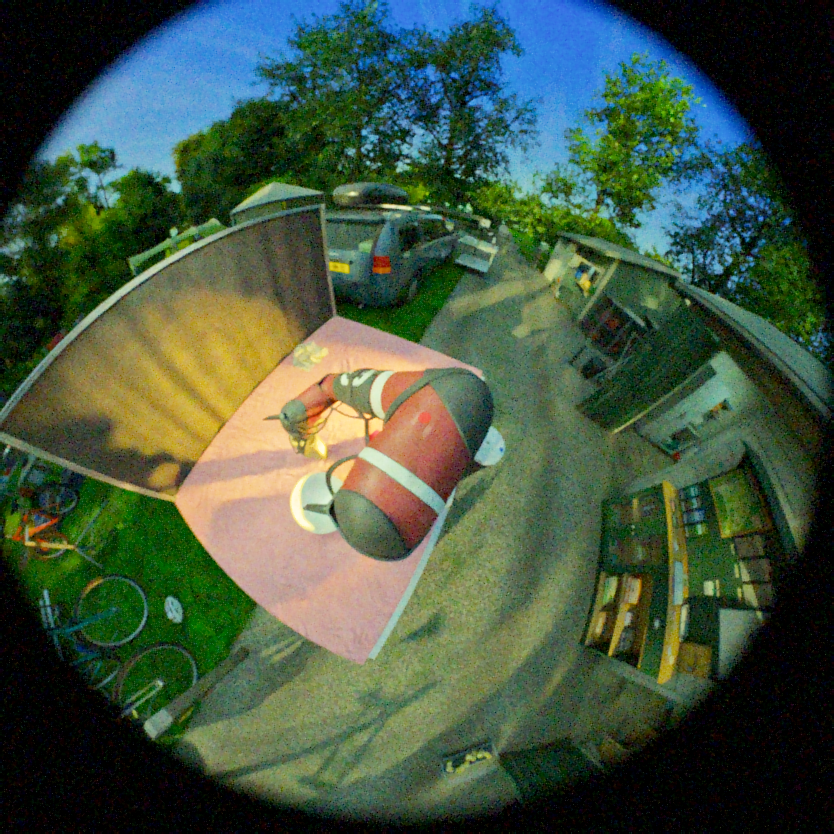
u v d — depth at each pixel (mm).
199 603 517
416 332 2730
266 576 485
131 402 325
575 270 4320
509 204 31347
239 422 896
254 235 609
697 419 1162
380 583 558
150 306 323
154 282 303
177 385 543
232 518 599
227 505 627
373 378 317
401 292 2641
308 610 435
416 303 3200
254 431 883
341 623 423
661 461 1661
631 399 1520
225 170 6101
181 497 560
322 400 476
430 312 3123
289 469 803
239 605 651
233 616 575
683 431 1471
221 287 600
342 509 135
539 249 6393
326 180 5937
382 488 137
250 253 648
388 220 1789
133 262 2683
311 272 1083
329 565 579
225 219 8952
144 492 360
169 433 527
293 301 1074
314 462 843
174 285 386
